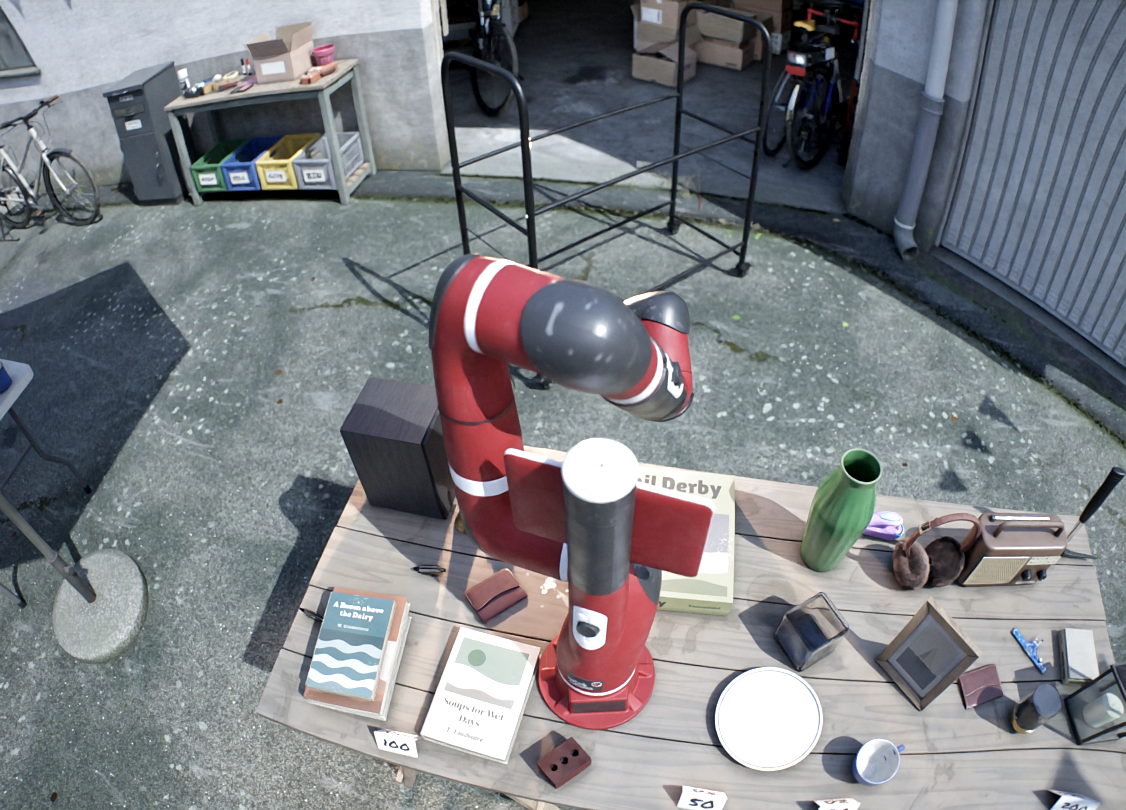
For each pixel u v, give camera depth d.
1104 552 1.995
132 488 2.359
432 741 1.062
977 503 2.228
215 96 3.382
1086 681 0.994
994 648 1.111
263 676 1.851
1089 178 2.427
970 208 3.132
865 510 1.116
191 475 2.411
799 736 1.038
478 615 1.235
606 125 4.472
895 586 1.242
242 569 2.123
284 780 1.615
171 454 2.487
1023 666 1.069
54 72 3.771
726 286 3.147
